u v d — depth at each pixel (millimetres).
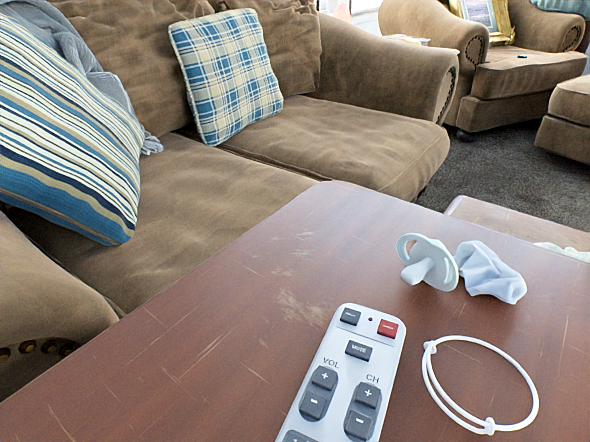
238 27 1049
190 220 752
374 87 1333
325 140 1075
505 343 262
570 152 1744
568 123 1718
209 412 223
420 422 218
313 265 332
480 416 220
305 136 1091
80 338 414
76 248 683
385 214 399
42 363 397
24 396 232
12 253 426
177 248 671
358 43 1353
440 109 1370
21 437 212
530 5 2260
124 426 217
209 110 1011
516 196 1660
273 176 886
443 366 248
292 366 248
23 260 420
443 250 275
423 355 255
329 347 233
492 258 319
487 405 226
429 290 305
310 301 296
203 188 846
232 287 310
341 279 317
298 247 353
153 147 1002
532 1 2216
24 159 543
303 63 1340
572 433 212
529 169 1867
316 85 1432
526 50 2170
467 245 316
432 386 236
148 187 840
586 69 2646
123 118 783
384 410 201
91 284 623
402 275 287
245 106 1093
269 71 1150
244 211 767
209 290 307
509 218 837
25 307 358
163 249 674
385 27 2321
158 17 1031
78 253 674
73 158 607
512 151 2051
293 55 1307
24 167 542
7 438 211
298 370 246
